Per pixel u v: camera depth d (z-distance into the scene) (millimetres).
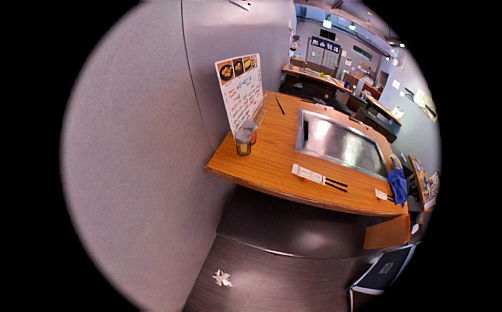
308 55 3664
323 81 1297
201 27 145
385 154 426
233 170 382
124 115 105
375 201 271
